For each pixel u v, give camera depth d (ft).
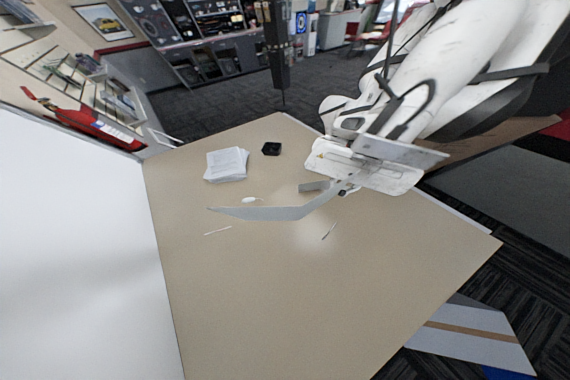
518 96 0.468
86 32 7.749
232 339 1.265
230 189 2.251
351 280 1.449
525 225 3.513
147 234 1.811
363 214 1.848
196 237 1.835
